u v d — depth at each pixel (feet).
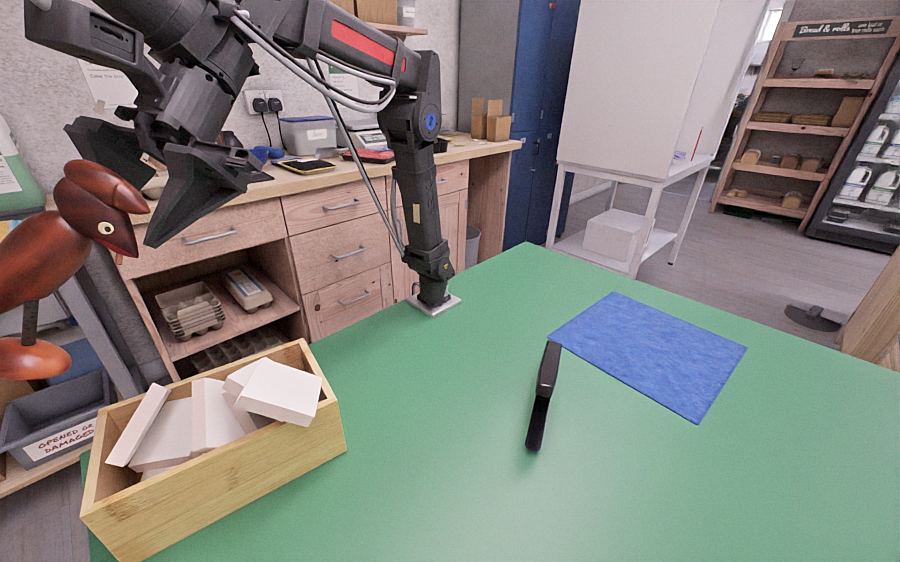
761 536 1.283
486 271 2.998
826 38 9.149
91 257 4.328
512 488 1.422
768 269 8.592
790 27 9.514
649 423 1.697
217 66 1.023
